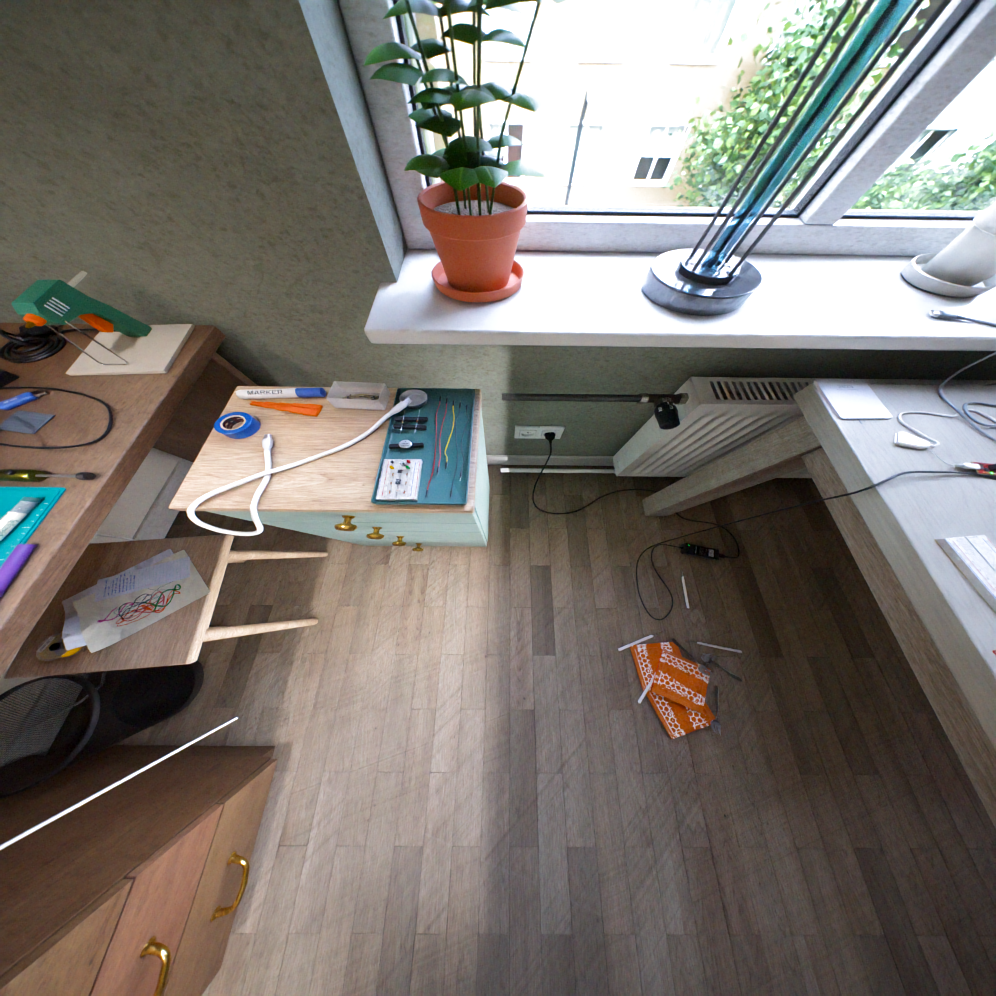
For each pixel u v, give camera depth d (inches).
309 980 25.90
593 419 35.94
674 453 35.10
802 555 43.30
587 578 41.56
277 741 33.22
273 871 28.78
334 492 17.36
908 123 14.98
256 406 20.25
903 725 34.36
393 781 31.80
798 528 45.18
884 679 36.40
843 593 40.94
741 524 45.39
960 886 28.71
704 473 32.67
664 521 45.51
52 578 14.12
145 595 24.16
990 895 28.47
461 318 17.63
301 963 26.31
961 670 13.42
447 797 31.26
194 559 25.58
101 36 10.48
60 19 10.17
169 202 15.18
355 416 19.93
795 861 29.38
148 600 24.00
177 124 12.53
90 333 21.24
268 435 18.71
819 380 20.04
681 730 33.33
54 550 14.20
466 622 38.89
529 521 45.32
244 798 26.38
